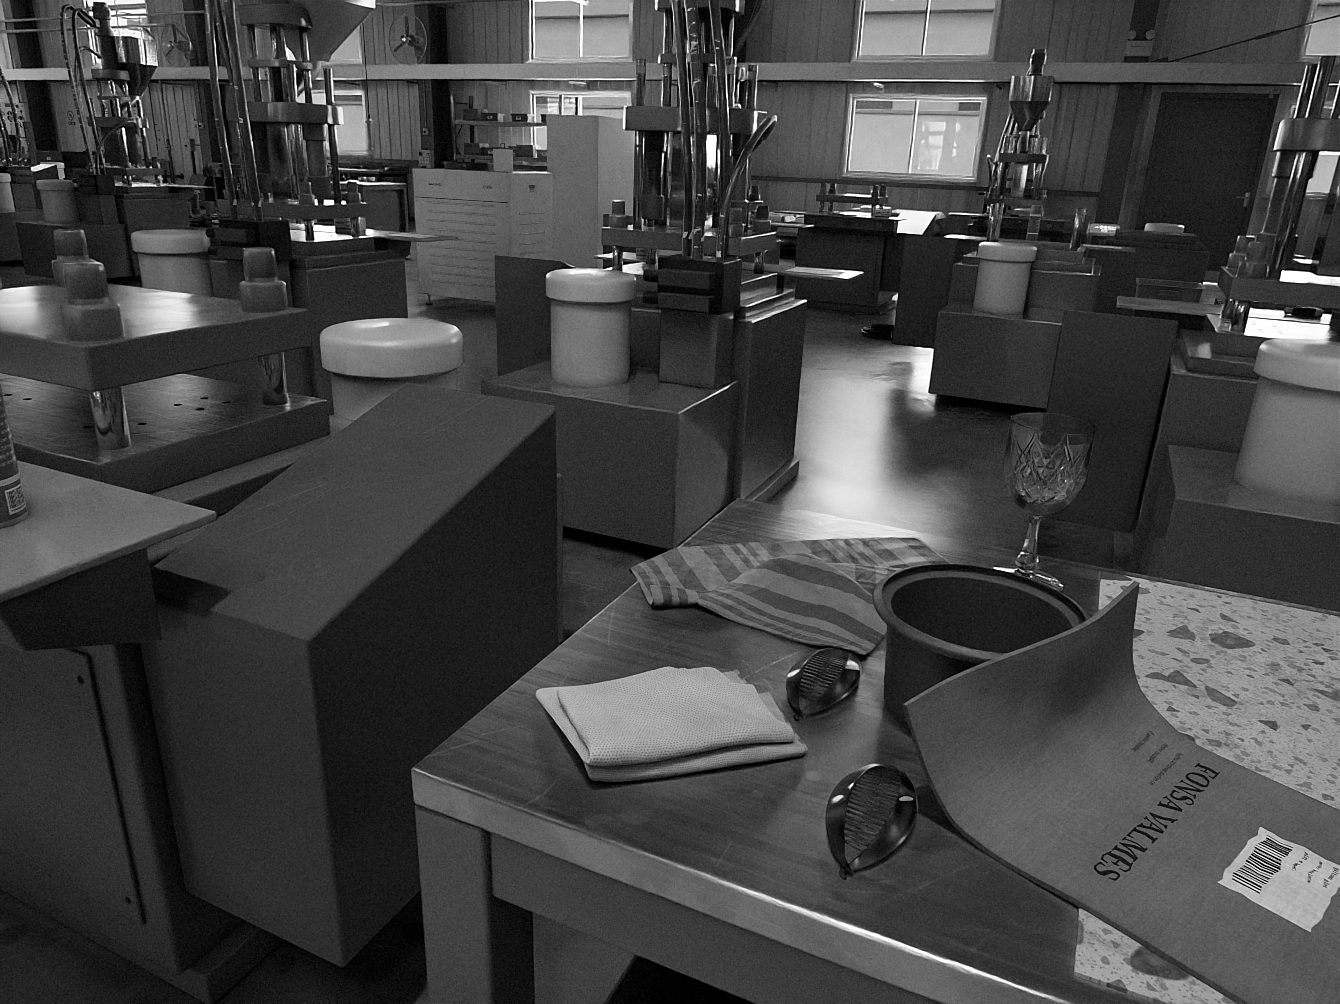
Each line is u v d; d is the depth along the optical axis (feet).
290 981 4.599
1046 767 2.054
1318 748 2.246
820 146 42.009
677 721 2.174
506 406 4.719
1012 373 15.560
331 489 4.195
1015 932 1.681
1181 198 36.778
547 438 4.639
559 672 2.469
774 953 1.794
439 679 4.157
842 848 1.834
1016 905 1.743
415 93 50.113
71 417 4.523
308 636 3.378
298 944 3.995
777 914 1.740
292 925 3.970
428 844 2.116
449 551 4.055
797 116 42.040
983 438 14.400
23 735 4.240
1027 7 36.998
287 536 3.914
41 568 2.938
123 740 3.916
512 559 4.541
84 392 4.973
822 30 40.498
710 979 1.888
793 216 40.566
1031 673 2.022
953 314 15.678
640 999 3.495
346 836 3.756
